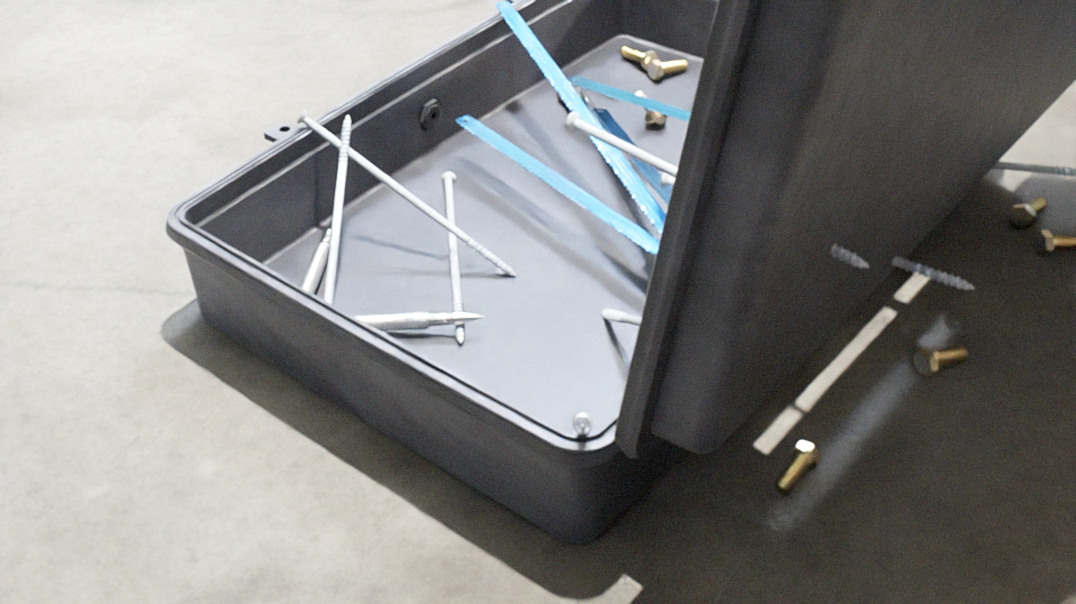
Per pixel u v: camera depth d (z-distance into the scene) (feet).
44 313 3.153
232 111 3.867
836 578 2.393
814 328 2.327
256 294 2.848
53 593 2.473
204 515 2.606
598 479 2.398
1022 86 2.701
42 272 3.286
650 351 2.094
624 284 3.066
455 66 3.566
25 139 3.809
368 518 2.575
